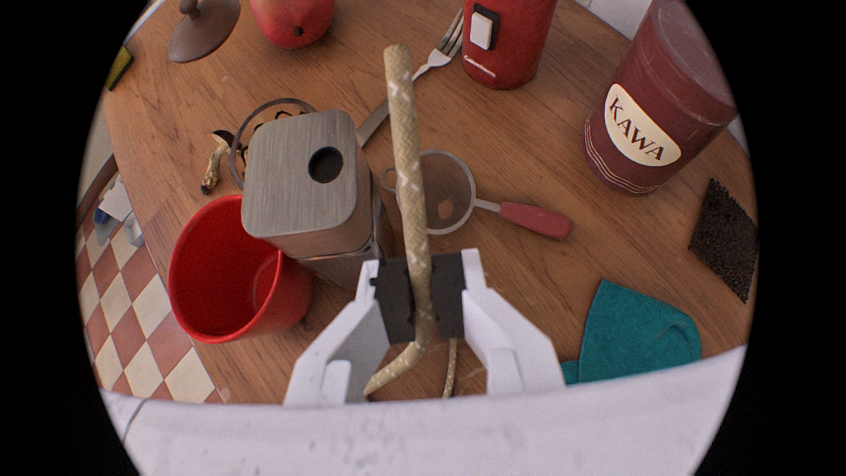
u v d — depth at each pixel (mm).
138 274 1308
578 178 295
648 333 240
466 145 315
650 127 211
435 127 324
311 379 64
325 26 344
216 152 313
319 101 346
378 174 314
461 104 329
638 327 244
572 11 358
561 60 337
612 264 269
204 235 227
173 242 313
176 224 319
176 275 208
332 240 155
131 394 1151
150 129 365
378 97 341
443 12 371
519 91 328
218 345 278
